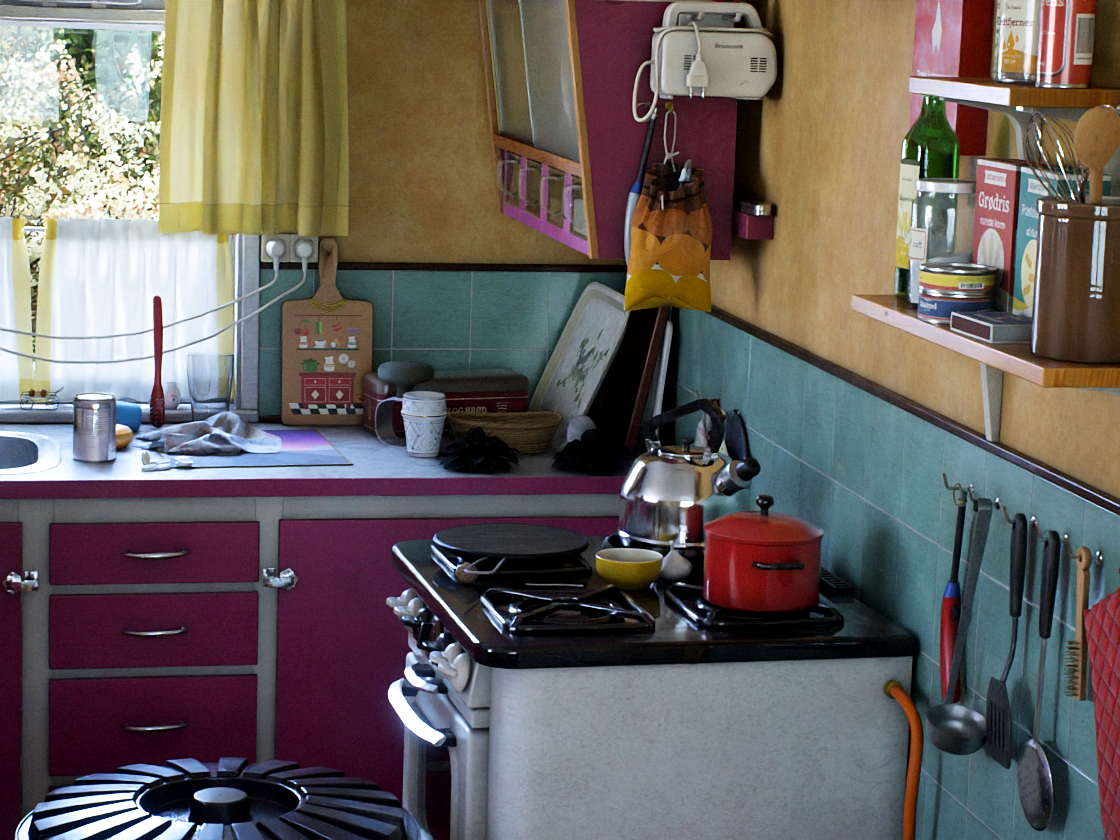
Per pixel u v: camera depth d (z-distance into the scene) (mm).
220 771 3518
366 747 4581
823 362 3870
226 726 4524
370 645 4552
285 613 4513
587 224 4192
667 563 3737
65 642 4445
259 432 4805
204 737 4520
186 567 4466
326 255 4987
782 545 3463
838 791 3489
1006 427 3197
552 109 4384
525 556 3725
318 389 5000
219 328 5036
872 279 3691
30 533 4420
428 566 3784
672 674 3405
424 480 4519
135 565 4448
